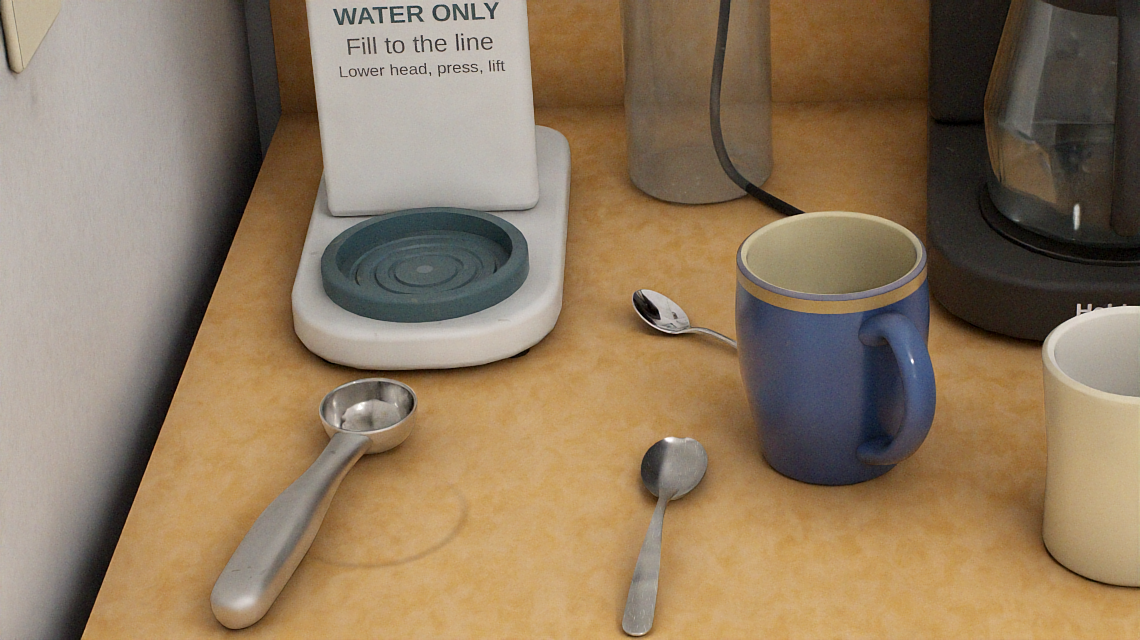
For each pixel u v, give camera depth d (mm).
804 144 1571
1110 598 1156
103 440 1292
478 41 1401
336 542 1228
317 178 1567
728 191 1522
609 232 1486
